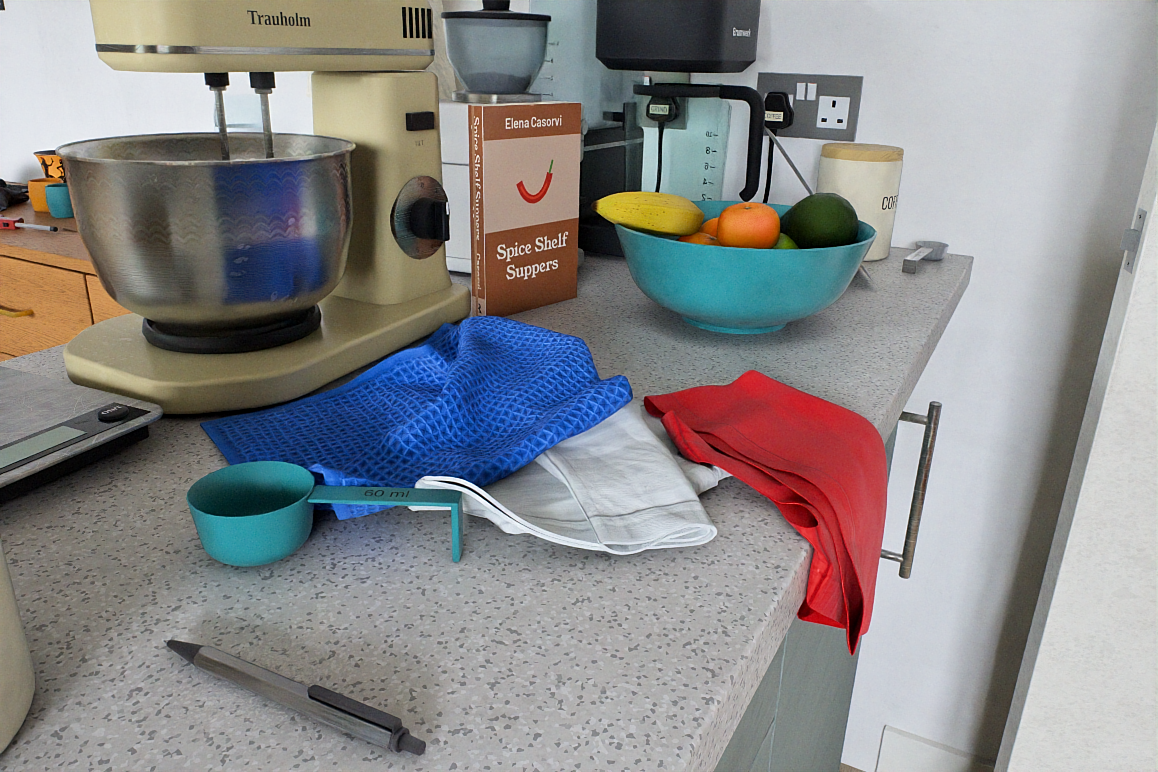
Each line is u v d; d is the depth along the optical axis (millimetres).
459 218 981
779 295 759
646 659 384
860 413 652
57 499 502
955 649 1371
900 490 1334
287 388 628
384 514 496
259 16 614
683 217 833
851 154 1089
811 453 573
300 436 585
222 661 361
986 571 1309
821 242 839
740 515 505
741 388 673
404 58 743
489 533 479
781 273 743
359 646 387
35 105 2044
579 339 648
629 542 450
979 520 1291
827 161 1116
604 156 1136
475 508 475
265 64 630
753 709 539
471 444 551
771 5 1208
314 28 657
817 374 729
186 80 1785
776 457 568
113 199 578
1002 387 1218
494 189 809
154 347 661
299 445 572
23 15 1966
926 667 1404
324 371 658
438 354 644
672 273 773
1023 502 1252
